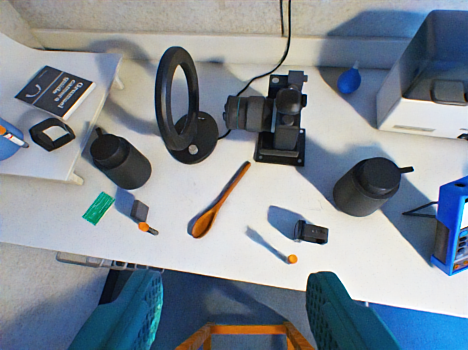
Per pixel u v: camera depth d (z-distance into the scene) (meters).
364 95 0.670
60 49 0.815
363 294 0.476
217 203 0.565
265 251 0.524
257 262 0.516
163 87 0.420
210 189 0.593
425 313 1.200
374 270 0.492
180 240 0.549
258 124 0.480
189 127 0.581
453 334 1.157
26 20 0.751
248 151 0.628
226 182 0.598
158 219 0.573
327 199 0.560
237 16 0.642
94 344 0.070
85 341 0.071
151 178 0.619
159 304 0.111
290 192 0.574
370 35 0.635
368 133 0.621
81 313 1.134
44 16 0.729
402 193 0.551
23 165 0.547
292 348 1.074
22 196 0.629
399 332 1.178
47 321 0.950
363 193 0.443
